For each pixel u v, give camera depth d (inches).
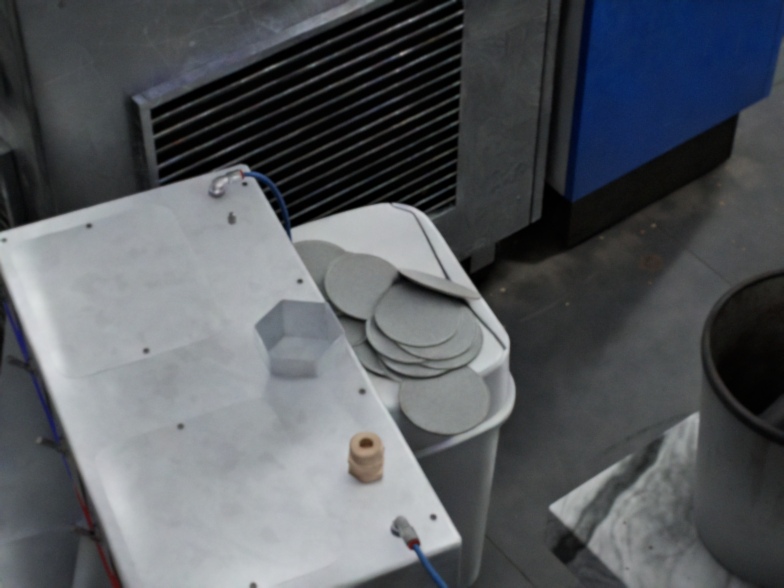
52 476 64.54
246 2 70.87
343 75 77.42
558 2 84.48
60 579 65.07
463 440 72.57
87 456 48.47
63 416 49.53
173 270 53.82
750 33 96.91
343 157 81.03
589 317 97.33
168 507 47.16
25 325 52.15
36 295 53.01
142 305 52.72
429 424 68.91
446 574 47.21
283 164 78.55
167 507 47.16
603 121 92.79
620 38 88.97
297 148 78.25
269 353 52.68
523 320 97.14
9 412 61.08
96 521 47.64
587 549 42.62
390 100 80.66
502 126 87.90
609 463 89.73
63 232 55.05
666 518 43.16
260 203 56.11
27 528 66.05
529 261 100.58
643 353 95.35
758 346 41.65
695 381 93.87
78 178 70.91
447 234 90.74
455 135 84.59
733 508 39.95
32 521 65.88
